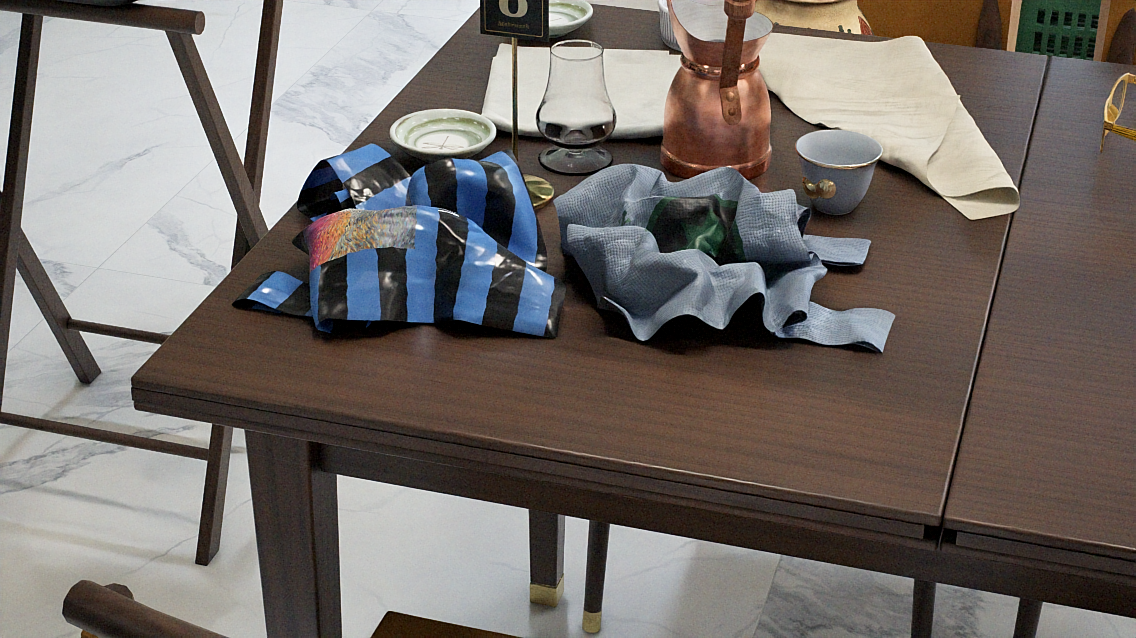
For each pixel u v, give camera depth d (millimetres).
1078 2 3429
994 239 1684
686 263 1524
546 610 2449
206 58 3976
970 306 1584
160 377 1482
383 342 1529
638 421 1434
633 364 1503
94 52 3999
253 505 1579
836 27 2166
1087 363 1508
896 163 1788
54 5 2196
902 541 1352
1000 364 1506
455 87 1959
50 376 2918
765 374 1491
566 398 1460
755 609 2453
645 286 1541
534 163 1809
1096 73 2000
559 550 2422
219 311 1569
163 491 2665
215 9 4210
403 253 1545
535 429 1424
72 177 3499
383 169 1687
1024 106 1928
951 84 1973
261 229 2467
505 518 2616
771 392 1469
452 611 2446
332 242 1558
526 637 2403
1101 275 1630
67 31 4096
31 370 2933
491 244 1552
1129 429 1429
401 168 1696
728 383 1480
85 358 2873
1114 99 1944
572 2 2112
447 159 1610
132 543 2563
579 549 2558
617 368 1497
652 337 1538
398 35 4089
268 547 1596
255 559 2535
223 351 1515
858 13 2195
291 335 1537
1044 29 3469
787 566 2530
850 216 1720
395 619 1677
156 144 3621
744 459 1392
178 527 2594
